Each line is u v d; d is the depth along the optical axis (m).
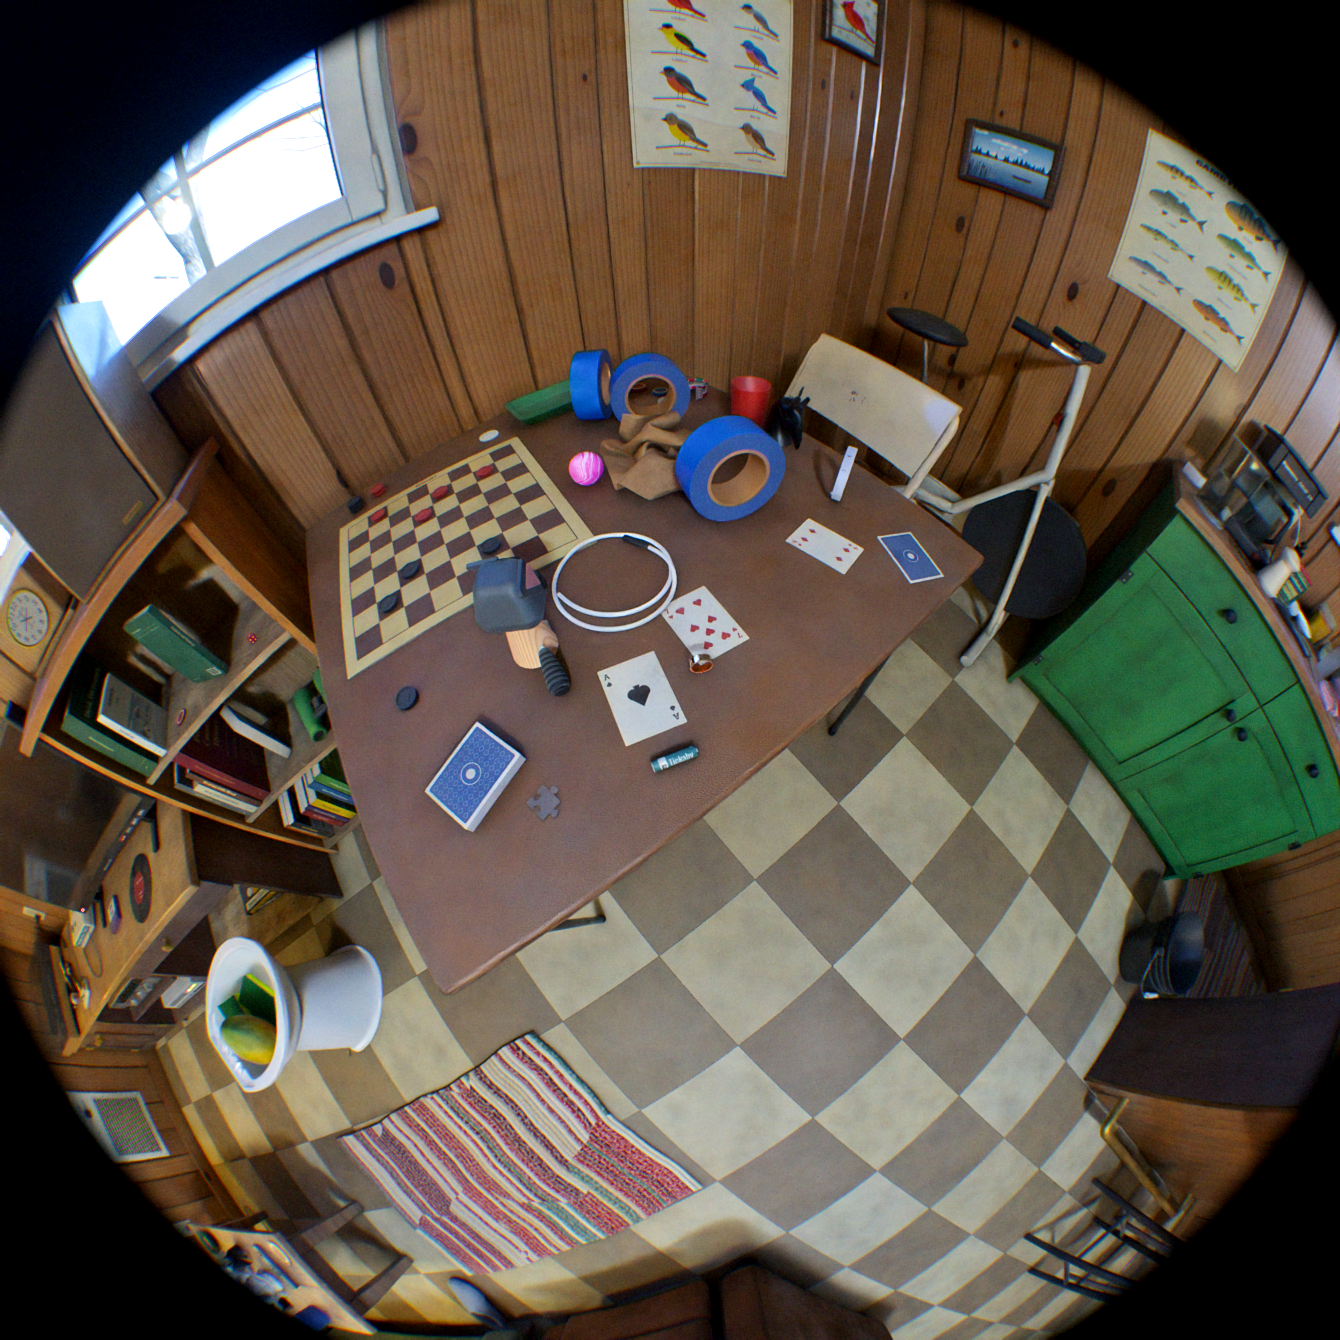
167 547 0.362
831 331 1.070
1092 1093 0.550
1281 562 0.286
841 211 0.664
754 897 0.967
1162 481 0.662
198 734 0.511
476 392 0.663
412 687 0.417
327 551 0.545
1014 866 0.961
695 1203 0.564
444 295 0.464
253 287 0.232
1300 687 0.289
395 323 0.448
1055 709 1.158
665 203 0.509
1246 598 0.394
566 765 0.385
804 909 0.950
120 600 0.309
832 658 0.438
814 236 0.720
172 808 0.469
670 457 0.553
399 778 0.375
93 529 0.141
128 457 0.149
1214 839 0.622
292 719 0.775
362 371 0.476
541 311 0.604
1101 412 0.719
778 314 0.918
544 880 0.337
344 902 0.909
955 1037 0.755
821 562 0.502
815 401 0.857
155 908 0.357
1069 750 1.116
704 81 0.241
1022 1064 0.675
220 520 0.358
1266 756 0.416
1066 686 1.020
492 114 0.196
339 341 0.403
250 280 0.217
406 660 0.440
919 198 0.625
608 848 0.351
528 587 0.345
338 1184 0.411
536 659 0.423
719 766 0.385
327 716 0.780
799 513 0.545
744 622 0.458
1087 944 0.815
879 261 0.879
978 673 1.254
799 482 0.579
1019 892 0.924
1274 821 0.394
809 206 0.625
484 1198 0.517
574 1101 0.708
